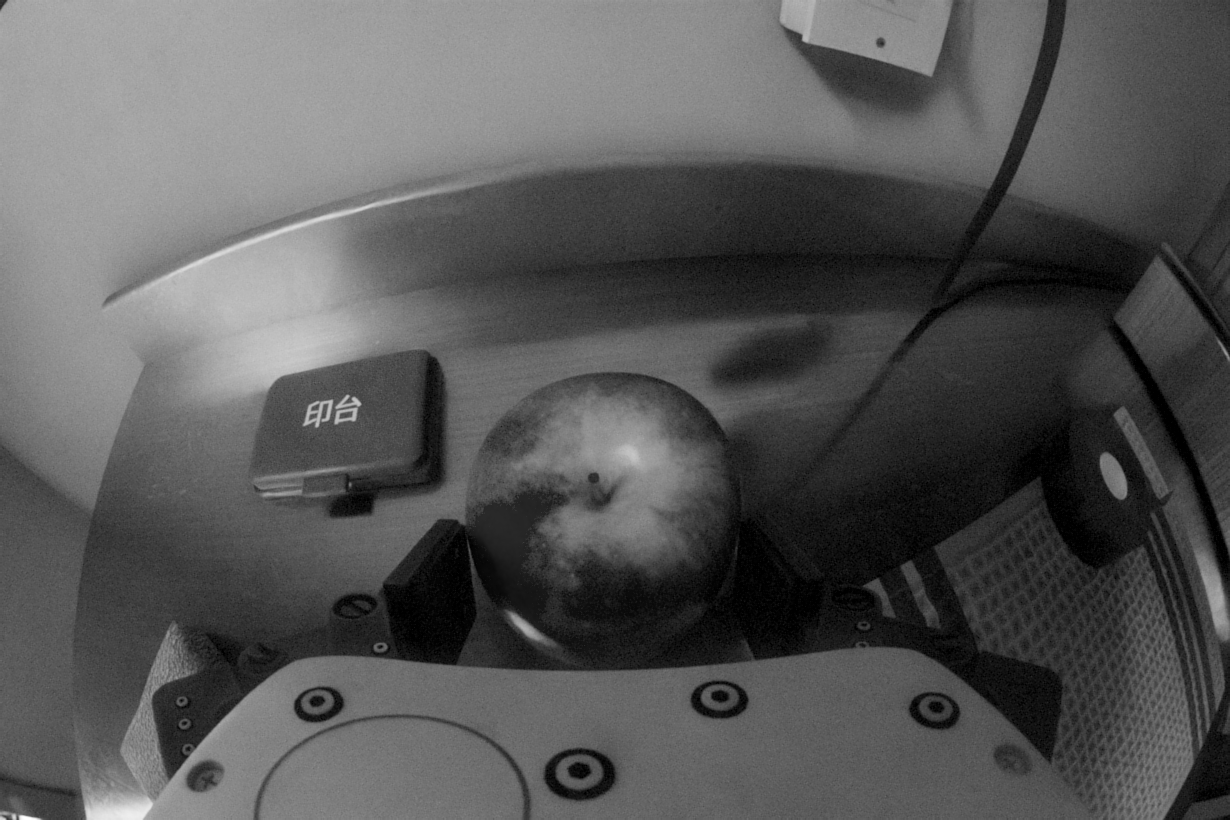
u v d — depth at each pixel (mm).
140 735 76
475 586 149
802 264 253
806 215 235
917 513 166
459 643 104
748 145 216
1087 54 129
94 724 78
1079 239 262
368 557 152
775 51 170
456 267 227
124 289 164
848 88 187
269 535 153
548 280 237
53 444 241
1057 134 195
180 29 82
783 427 189
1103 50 119
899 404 197
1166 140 161
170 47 86
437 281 231
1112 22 94
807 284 242
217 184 158
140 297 167
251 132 145
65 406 216
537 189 200
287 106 143
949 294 237
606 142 206
